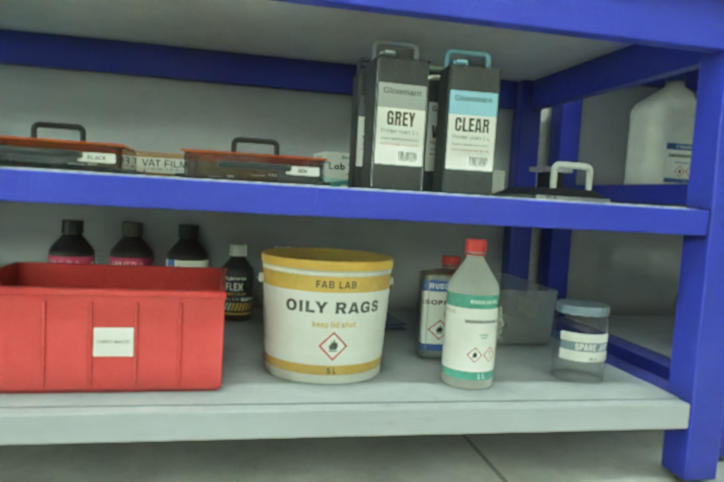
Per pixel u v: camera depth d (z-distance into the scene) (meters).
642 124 1.504
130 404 0.832
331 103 1.565
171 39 1.395
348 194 0.839
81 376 0.856
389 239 1.627
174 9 1.154
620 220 0.926
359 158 1.053
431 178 1.089
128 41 1.440
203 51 1.474
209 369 0.894
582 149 1.715
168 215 1.509
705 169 0.969
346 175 1.345
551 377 1.080
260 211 0.818
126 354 0.866
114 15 1.220
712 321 0.969
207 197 0.802
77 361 0.853
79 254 1.288
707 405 0.981
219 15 1.177
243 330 1.301
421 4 0.835
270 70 1.509
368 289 0.971
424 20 1.131
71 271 1.086
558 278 1.682
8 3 1.178
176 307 0.876
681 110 1.469
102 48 1.429
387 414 0.878
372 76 0.934
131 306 0.862
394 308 1.646
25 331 0.835
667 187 1.231
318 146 1.568
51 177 0.763
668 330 1.572
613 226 0.924
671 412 0.973
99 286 1.098
